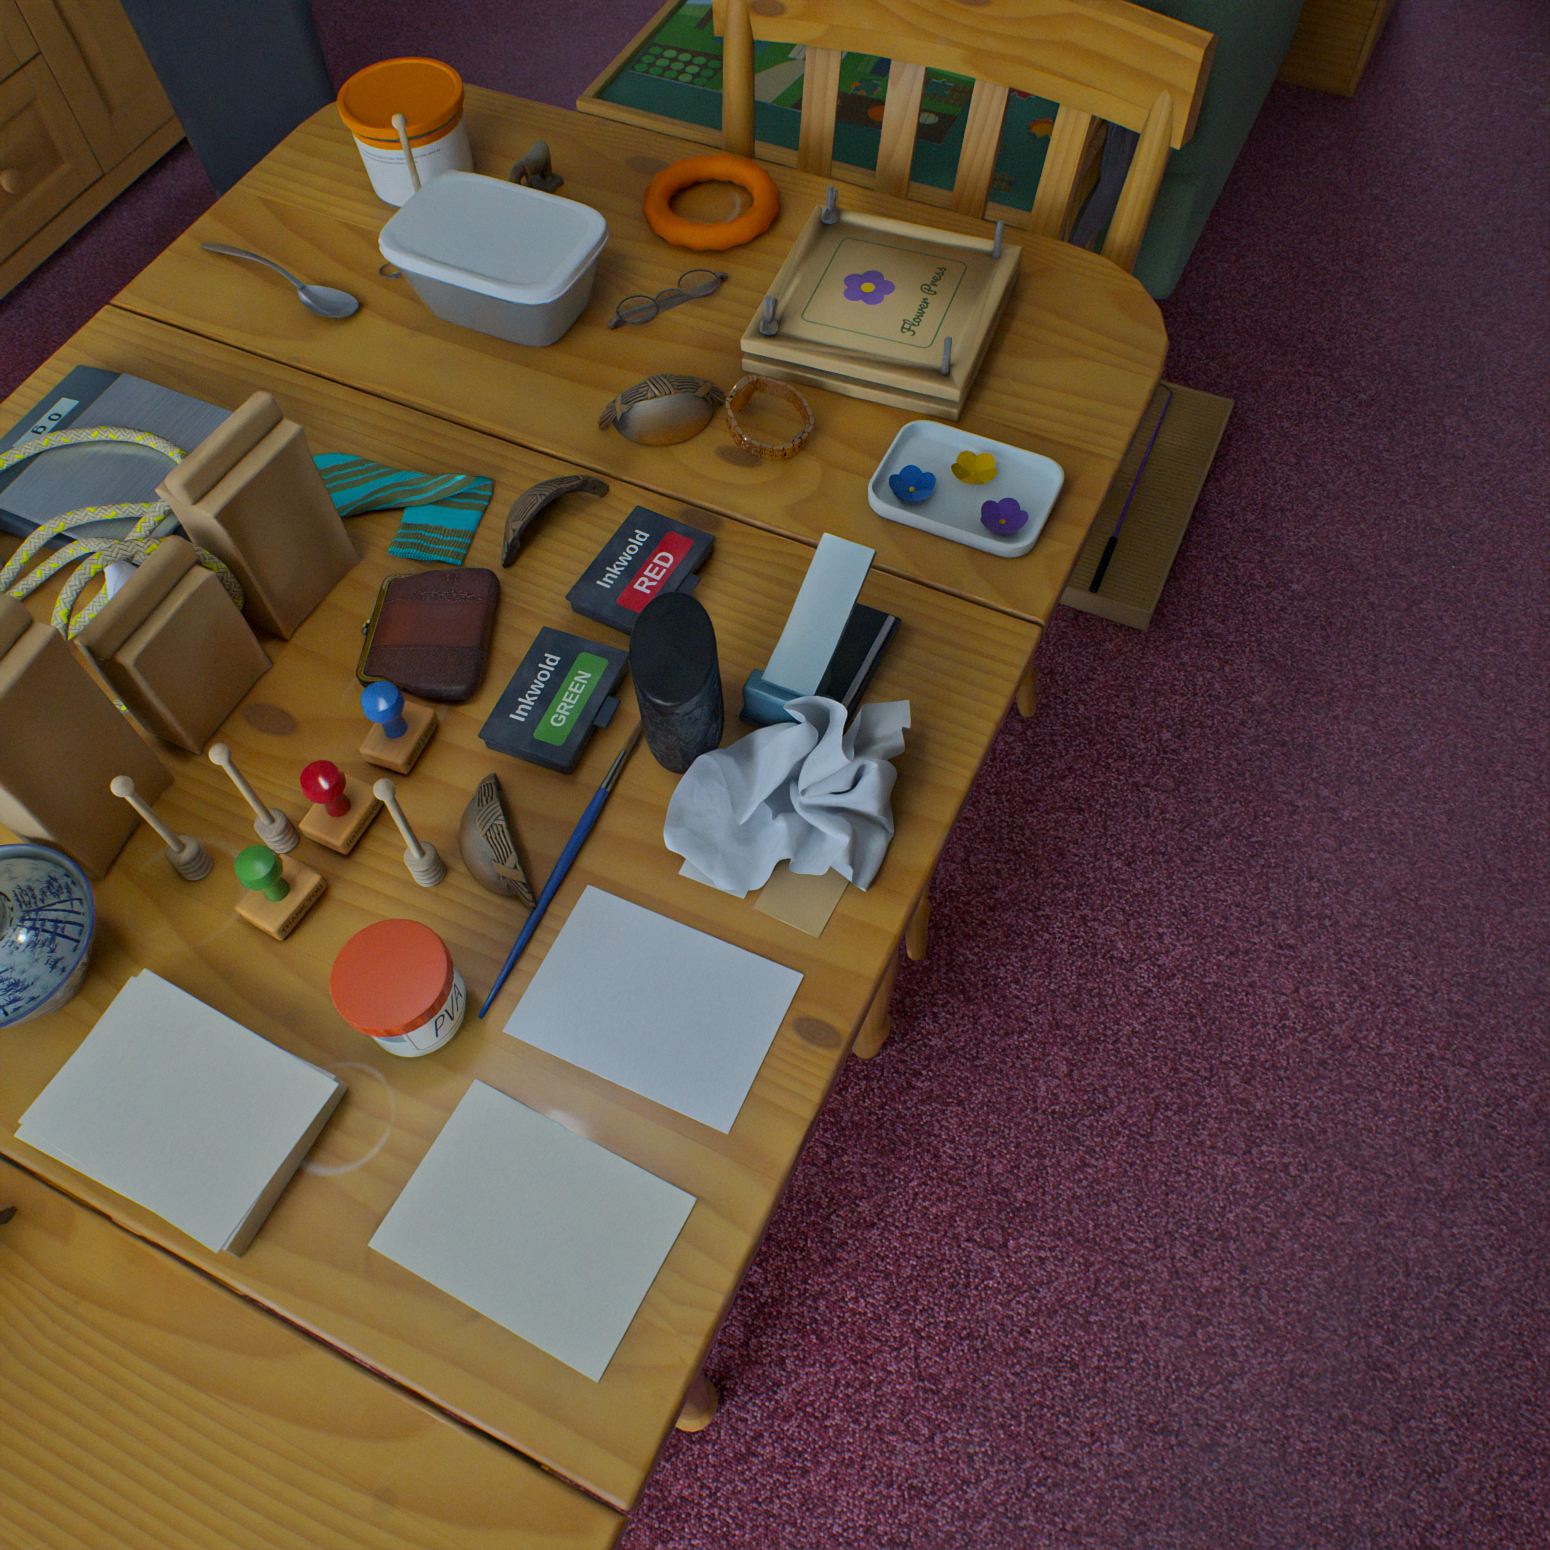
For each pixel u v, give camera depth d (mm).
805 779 784
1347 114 2413
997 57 1114
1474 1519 1265
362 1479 651
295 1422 666
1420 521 1908
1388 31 2547
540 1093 750
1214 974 1562
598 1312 687
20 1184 733
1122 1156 1456
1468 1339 1347
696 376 1046
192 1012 757
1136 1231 1415
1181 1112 1479
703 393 999
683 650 782
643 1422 661
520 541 963
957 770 850
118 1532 643
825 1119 1489
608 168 1190
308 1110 725
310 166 1207
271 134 2100
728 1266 698
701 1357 677
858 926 796
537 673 881
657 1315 686
